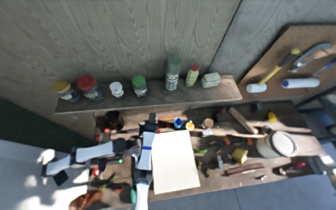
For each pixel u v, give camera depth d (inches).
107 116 37.40
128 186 34.85
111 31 18.80
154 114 31.21
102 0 15.42
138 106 25.82
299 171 39.33
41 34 17.98
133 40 20.48
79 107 24.92
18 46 19.07
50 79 25.71
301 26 20.83
